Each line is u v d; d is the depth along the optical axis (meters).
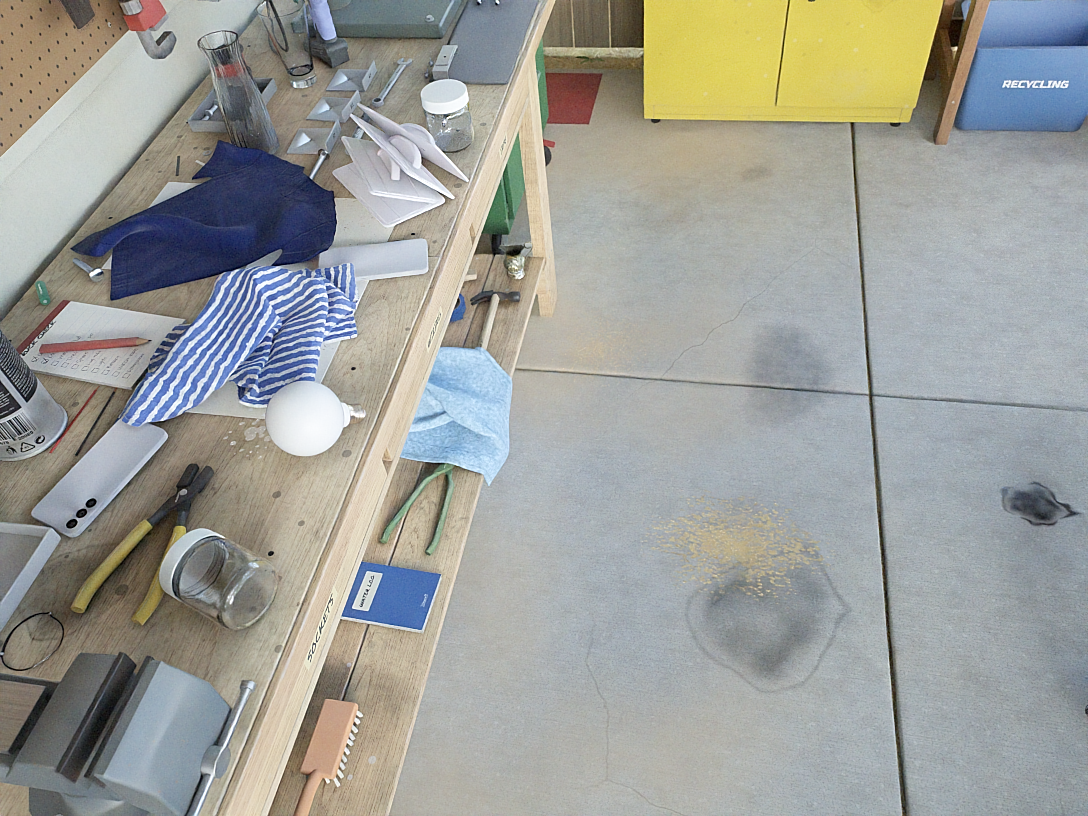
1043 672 1.777
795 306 2.527
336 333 1.269
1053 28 2.992
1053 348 2.338
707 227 2.799
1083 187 2.763
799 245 2.702
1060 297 2.459
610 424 2.296
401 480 1.943
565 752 1.749
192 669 0.946
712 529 2.058
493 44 1.808
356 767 1.537
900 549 1.983
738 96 3.026
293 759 1.556
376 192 1.397
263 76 1.809
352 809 1.491
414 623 1.696
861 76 2.900
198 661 0.952
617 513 2.111
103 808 0.842
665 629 1.903
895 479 2.108
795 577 1.959
